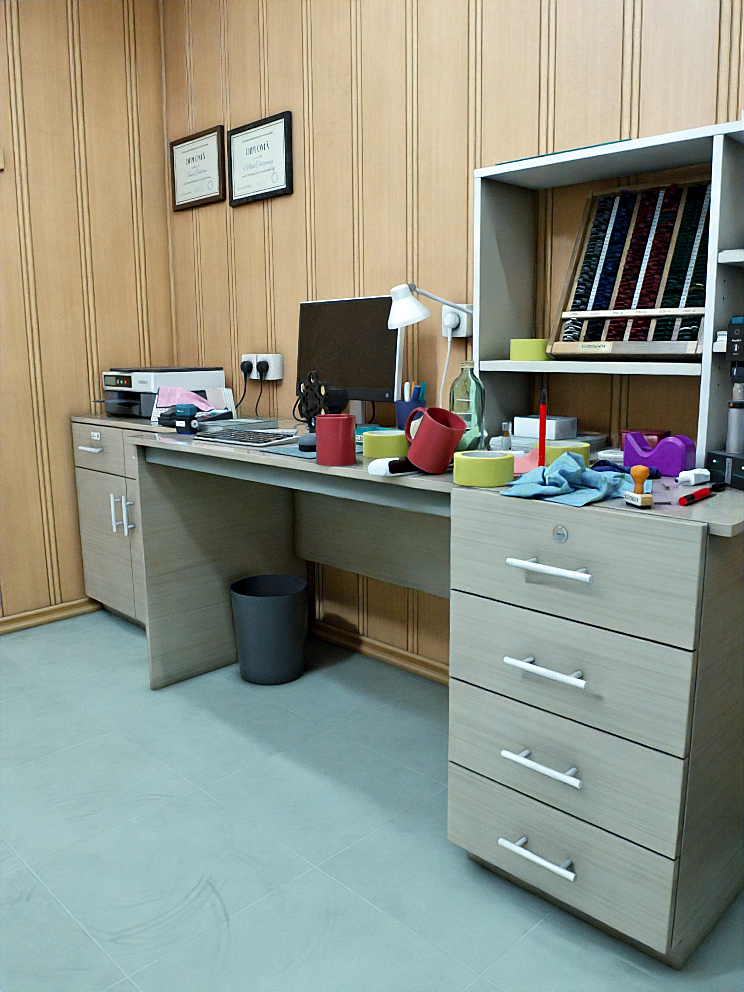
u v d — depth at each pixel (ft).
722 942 4.259
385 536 7.628
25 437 9.073
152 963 4.168
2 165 8.442
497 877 4.860
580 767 4.080
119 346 9.755
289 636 7.659
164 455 6.982
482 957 4.202
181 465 6.805
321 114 7.843
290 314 8.603
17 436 9.006
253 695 7.494
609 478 4.152
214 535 7.880
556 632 4.071
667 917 3.832
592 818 4.070
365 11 7.248
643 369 5.085
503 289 6.102
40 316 9.013
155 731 6.787
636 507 3.789
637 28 5.506
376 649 8.349
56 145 8.873
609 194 5.664
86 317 9.405
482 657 4.446
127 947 4.283
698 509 3.745
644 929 3.935
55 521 9.457
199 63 9.129
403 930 4.415
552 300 6.322
